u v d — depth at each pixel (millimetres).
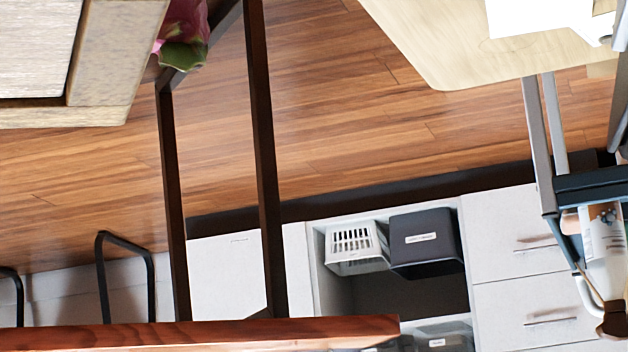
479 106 3830
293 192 4573
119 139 3776
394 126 3936
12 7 483
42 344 2348
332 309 4658
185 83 3376
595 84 3740
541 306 4272
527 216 4346
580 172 2020
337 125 3867
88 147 3818
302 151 4093
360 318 2605
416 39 1324
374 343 2706
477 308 4327
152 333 2432
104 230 4816
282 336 2531
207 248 4627
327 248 4561
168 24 774
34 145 3745
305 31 3113
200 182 4319
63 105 585
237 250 4595
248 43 2738
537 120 2054
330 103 3660
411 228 4496
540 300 4277
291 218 4652
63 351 2376
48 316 5372
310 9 2984
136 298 5284
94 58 531
